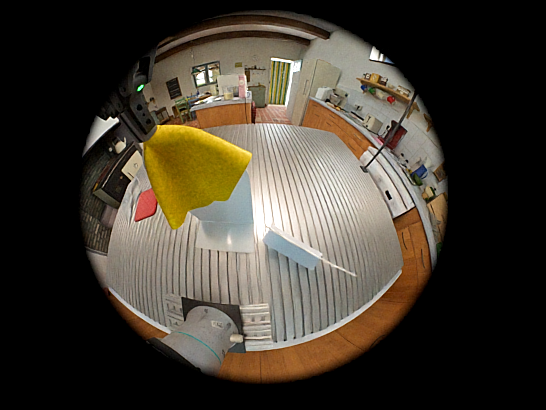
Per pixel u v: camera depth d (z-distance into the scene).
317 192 0.432
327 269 0.272
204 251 0.289
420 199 0.265
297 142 0.644
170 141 0.074
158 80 1.423
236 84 0.849
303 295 0.232
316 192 0.439
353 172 0.535
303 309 0.206
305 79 1.285
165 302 0.165
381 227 0.344
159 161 0.080
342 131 1.013
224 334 0.111
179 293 0.203
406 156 0.494
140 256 0.225
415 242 0.245
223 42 1.107
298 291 0.240
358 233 0.335
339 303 0.201
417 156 0.346
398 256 0.246
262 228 0.344
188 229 0.321
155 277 0.206
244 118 0.938
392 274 0.206
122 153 0.574
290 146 0.602
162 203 0.091
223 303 0.210
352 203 0.412
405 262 0.285
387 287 0.182
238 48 1.426
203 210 0.255
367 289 0.209
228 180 0.134
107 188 0.407
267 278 0.263
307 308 0.206
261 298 0.236
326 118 1.240
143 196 0.358
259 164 0.499
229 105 0.791
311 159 0.554
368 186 0.490
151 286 0.183
